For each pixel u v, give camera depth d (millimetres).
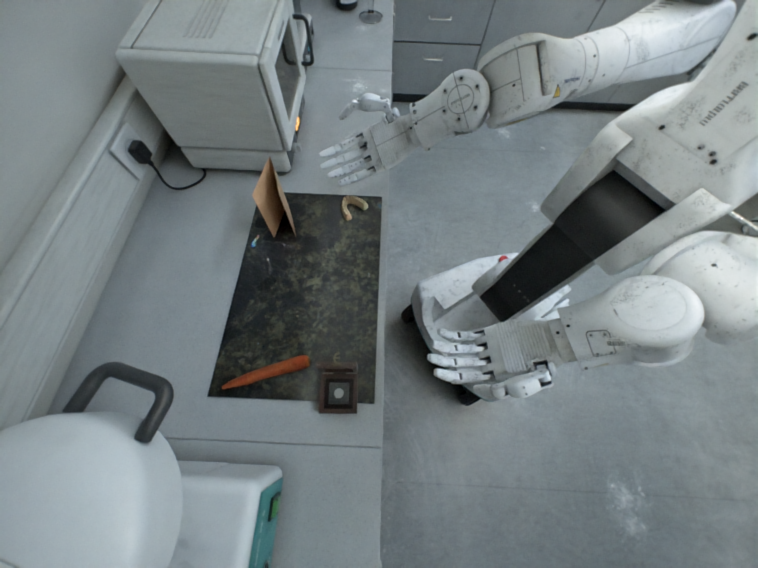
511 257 1300
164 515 201
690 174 405
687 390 1445
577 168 519
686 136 387
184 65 548
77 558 166
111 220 616
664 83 2031
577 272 660
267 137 683
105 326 615
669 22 427
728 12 429
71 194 536
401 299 1615
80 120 587
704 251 303
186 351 596
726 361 1506
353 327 620
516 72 406
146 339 605
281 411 554
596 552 1184
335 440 535
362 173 559
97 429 204
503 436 1347
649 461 1317
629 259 522
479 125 501
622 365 1488
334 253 692
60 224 517
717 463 1320
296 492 502
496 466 1298
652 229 467
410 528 1203
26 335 475
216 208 743
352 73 979
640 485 1280
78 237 549
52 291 510
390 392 1416
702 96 355
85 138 598
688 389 1447
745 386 1458
